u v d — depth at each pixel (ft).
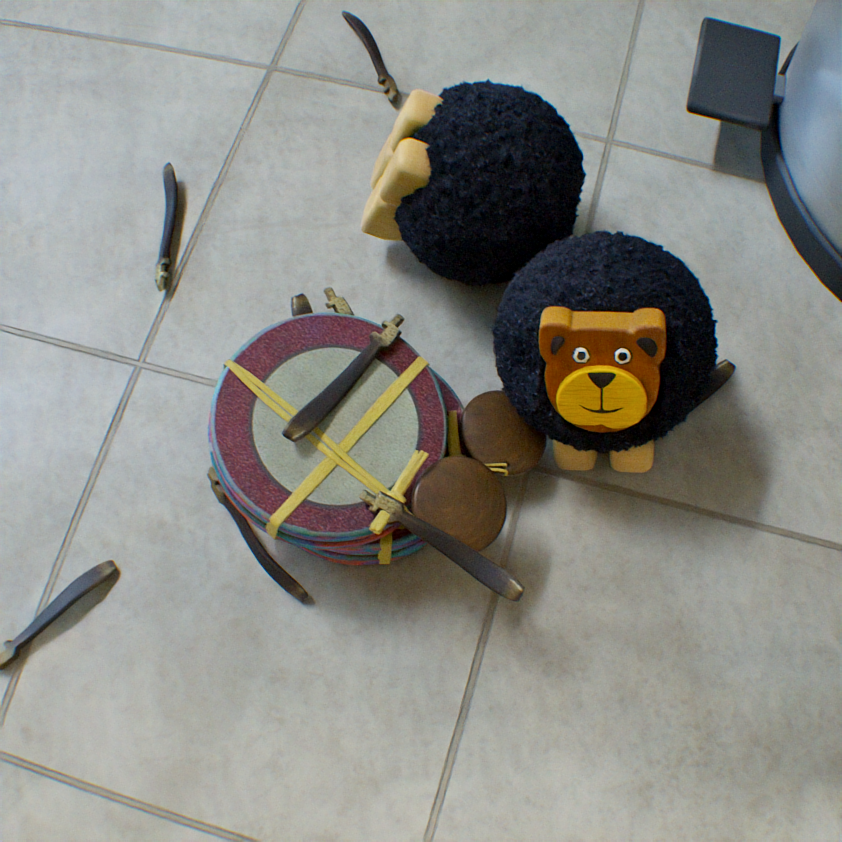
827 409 1.624
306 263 1.732
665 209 1.772
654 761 1.416
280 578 1.499
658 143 1.828
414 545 1.490
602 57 1.908
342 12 1.932
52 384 1.649
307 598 1.512
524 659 1.476
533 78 1.886
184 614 1.503
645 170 1.804
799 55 1.655
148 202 1.784
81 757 1.421
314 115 1.854
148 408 1.631
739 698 1.449
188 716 1.445
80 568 1.530
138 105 1.870
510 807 1.395
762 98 1.708
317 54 1.912
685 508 1.562
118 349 1.672
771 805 1.388
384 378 1.454
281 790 1.405
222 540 1.547
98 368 1.659
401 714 1.446
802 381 1.643
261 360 1.434
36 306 1.706
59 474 1.589
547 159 1.471
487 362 1.659
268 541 1.546
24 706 1.448
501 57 1.907
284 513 1.366
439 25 1.940
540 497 1.571
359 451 1.413
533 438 1.539
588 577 1.522
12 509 1.566
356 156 1.817
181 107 1.866
